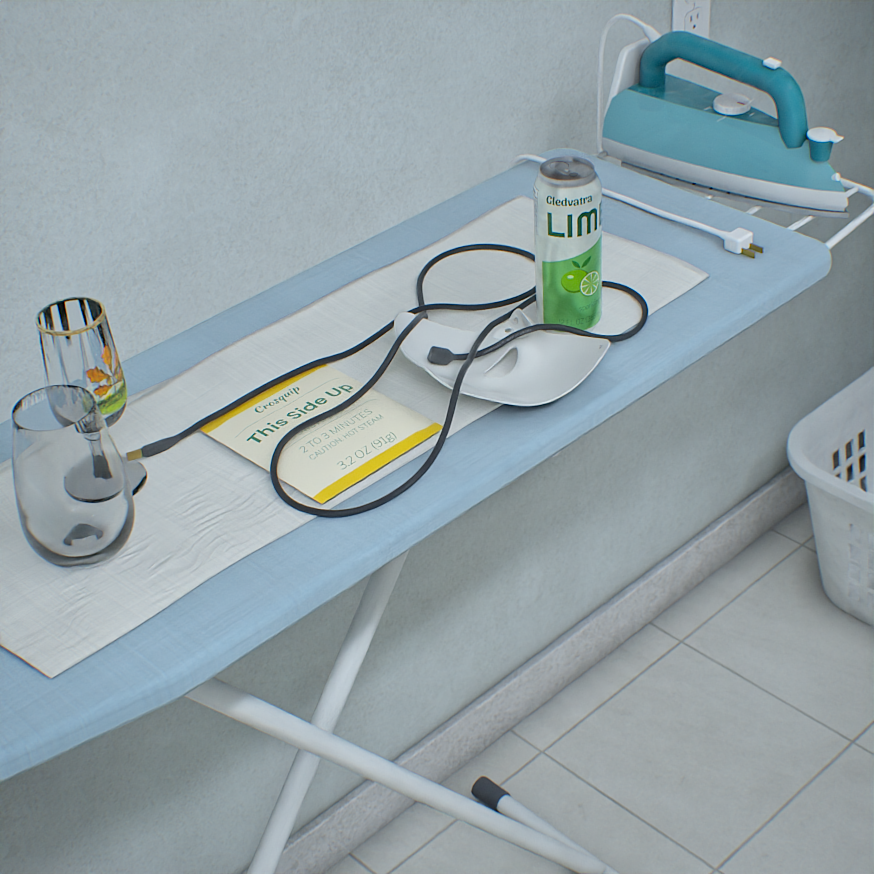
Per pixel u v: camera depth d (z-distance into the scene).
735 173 1.670
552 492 2.164
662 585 2.448
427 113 1.715
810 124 2.265
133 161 1.468
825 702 2.309
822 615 2.459
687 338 1.440
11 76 1.345
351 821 2.105
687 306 1.484
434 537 2.016
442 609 2.088
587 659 2.375
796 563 2.560
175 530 1.250
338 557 1.217
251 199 1.587
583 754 2.254
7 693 1.115
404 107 1.687
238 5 1.483
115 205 1.473
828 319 2.525
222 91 1.509
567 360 1.382
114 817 1.796
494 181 1.711
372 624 1.604
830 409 2.431
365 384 1.352
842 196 1.629
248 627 1.162
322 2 1.553
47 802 1.711
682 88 1.735
